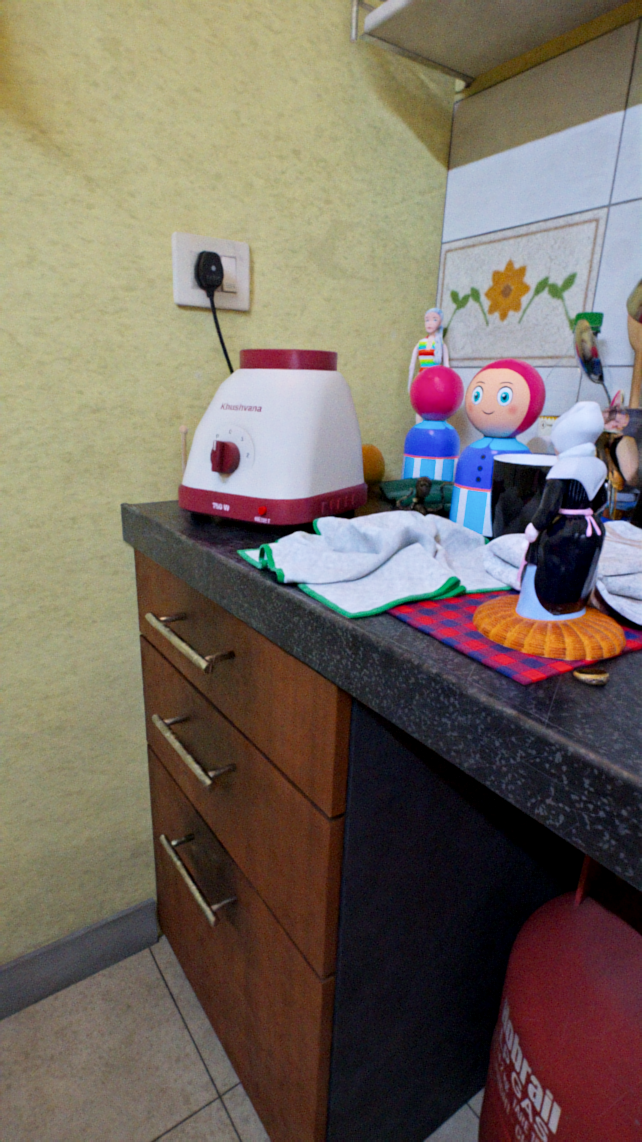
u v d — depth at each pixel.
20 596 0.815
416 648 0.412
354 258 0.950
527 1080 0.578
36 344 0.741
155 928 1.102
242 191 0.826
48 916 0.982
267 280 0.881
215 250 0.820
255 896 0.704
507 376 0.631
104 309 0.772
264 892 0.681
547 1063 0.552
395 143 0.933
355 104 0.880
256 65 0.790
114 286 0.771
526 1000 0.597
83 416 0.795
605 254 0.810
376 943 0.624
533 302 0.908
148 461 0.860
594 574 0.412
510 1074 0.613
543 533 0.405
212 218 0.814
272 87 0.809
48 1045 0.941
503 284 0.945
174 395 0.854
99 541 0.853
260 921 0.704
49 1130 0.835
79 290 0.750
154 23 0.714
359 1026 0.652
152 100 0.736
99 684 0.916
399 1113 0.765
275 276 0.886
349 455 0.756
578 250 0.839
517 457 0.641
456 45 0.829
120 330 0.790
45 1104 0.865
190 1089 0.887
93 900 1.022
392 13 0.764
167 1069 0.912
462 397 0.937
